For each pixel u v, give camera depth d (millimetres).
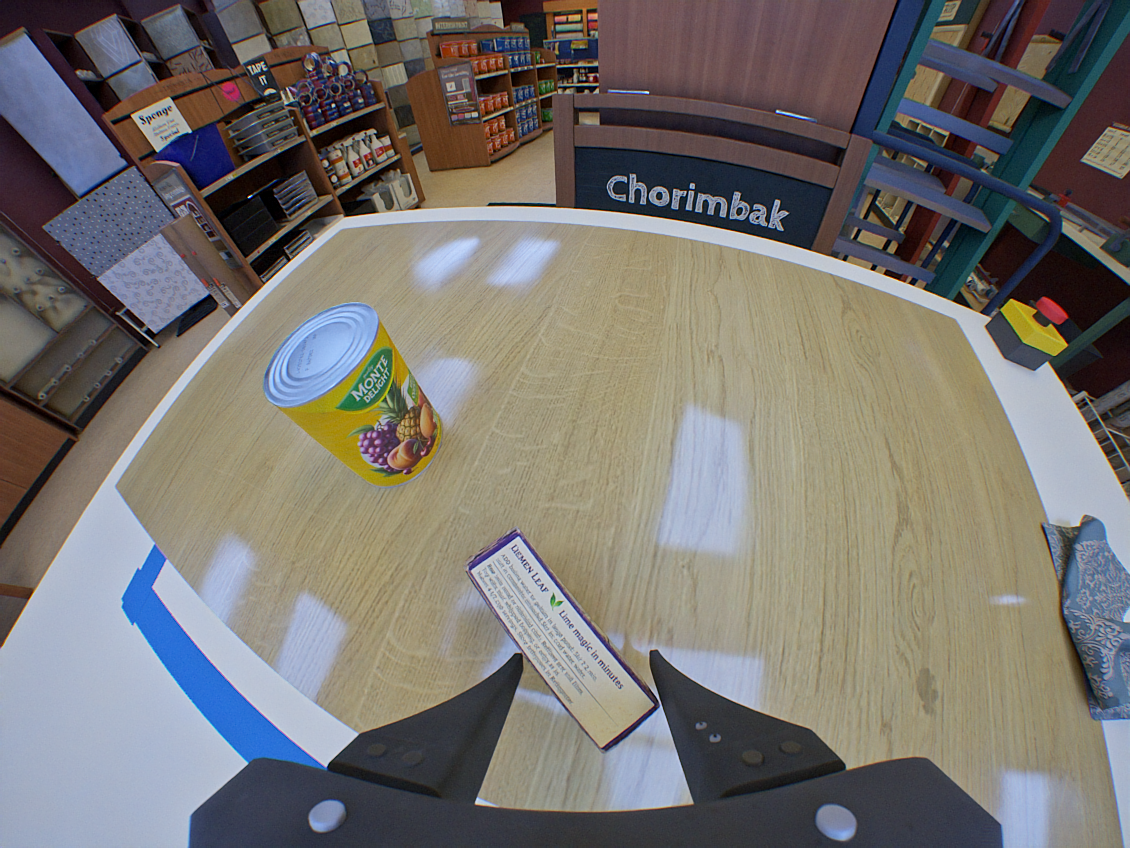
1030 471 179
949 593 146
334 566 189
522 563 122
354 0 2065
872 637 144
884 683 128
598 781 123
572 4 4413
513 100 3019
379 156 1994
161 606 164
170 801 91
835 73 341
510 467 224
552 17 4772
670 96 480
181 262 1763
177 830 83
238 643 157
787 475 208
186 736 116
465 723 67
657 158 558
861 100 361
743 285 321
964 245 559
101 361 1684
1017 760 81
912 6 215
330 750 127
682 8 343
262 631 162
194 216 1088
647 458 222
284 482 225
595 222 408
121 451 1357
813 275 334
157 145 851
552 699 148
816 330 282
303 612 172
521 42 2703
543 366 270
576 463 223
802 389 245
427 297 336
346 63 1460
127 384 1774
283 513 210
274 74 1226
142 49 980
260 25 1479
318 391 138
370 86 1613
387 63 2959
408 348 294
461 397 259
